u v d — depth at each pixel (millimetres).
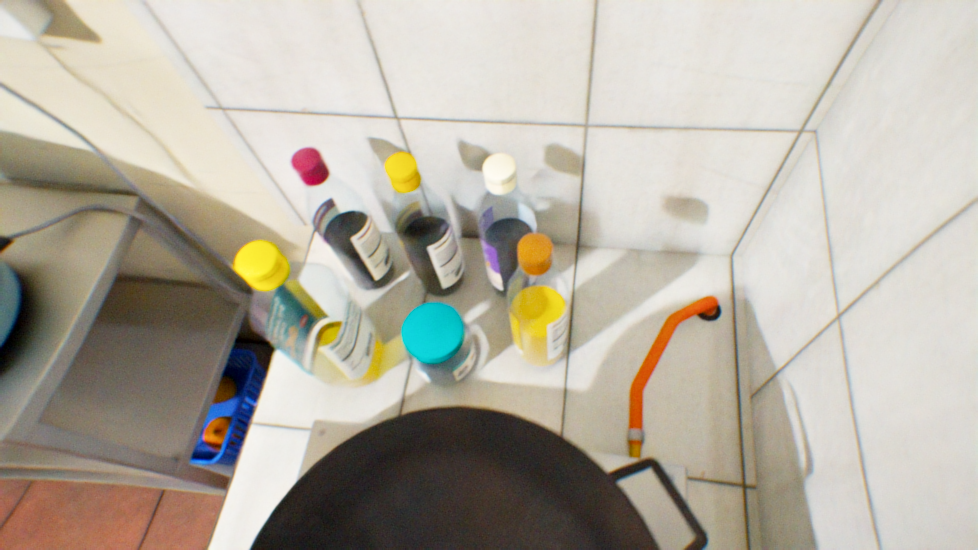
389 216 811
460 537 518
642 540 430
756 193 658
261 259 524
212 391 1050
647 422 692
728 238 745
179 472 984
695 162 625
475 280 801
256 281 525
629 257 794
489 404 720
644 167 643
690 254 787
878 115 450
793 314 578
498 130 622
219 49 579
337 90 604
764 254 683
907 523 378
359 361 684
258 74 601
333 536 492
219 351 1069
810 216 557
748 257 746
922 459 365
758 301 690
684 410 694
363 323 688
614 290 773
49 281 794
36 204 856
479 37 519
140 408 1034
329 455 472
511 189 588
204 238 974
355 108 624
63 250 815
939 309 357
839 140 511
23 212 851
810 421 519
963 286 340
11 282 764
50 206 852
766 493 616
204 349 1074
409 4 500
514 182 587
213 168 782
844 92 512
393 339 773
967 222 343
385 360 760
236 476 711
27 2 569
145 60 621
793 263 589
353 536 500
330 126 657
